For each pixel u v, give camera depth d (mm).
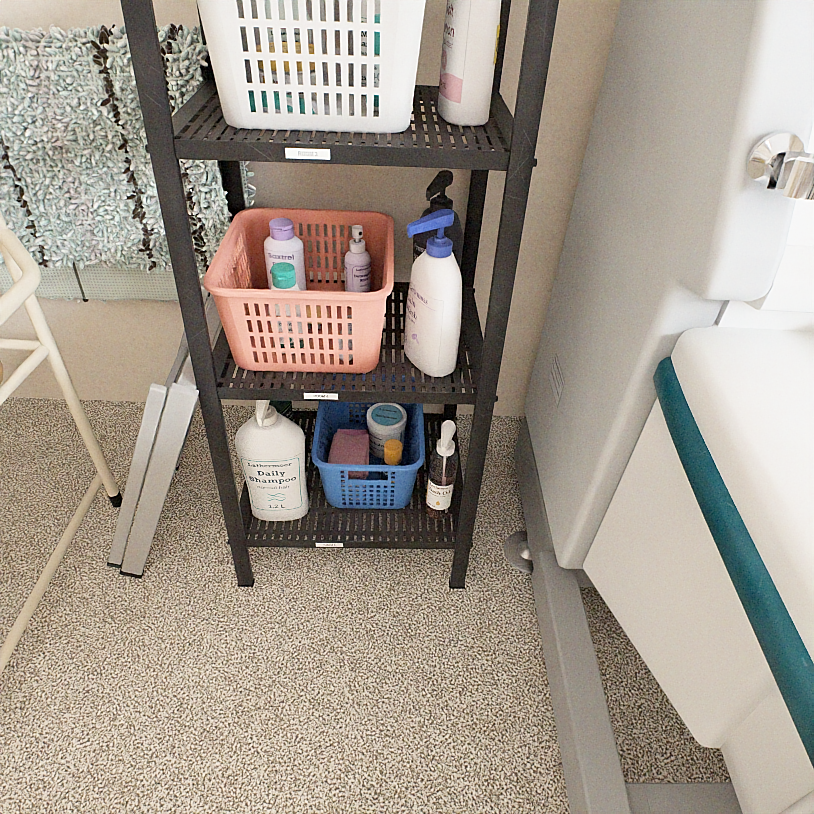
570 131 954
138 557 1080
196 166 897
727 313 629
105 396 1354
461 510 1011
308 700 976
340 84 824
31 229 979
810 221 554
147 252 1007
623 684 1019
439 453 998
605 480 810
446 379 883
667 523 695
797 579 418
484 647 1060
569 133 957
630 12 730
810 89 475
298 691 986
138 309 1193
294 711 962
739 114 489
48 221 966
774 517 452
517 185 673
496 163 661
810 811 508
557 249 1097
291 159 653
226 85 635
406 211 1050
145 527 1019
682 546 667
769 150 479
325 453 1140
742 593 467
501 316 778
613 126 780
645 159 675
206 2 578
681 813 758
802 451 497
